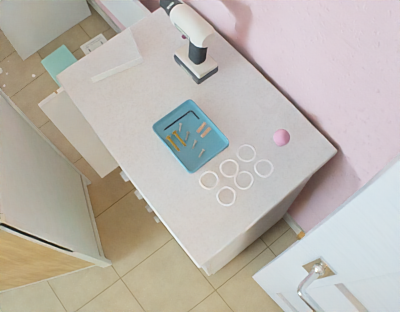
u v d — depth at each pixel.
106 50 1.055
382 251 0.405
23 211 0.940
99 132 0.962
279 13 0.783
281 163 0.911
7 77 2.074
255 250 1.668
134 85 1.007
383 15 0.541
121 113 0.979
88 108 0.990
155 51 1.044
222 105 0.973
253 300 1.590
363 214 0.388
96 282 1.645
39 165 1.181
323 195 1.203
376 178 0.335
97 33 2.145
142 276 1.649
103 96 1.000
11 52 2.142
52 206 1.182
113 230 1.728
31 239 0.967
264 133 0.941
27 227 0.913
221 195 0.890
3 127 0.970
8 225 0.819
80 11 2.124
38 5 1.878
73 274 1.661
